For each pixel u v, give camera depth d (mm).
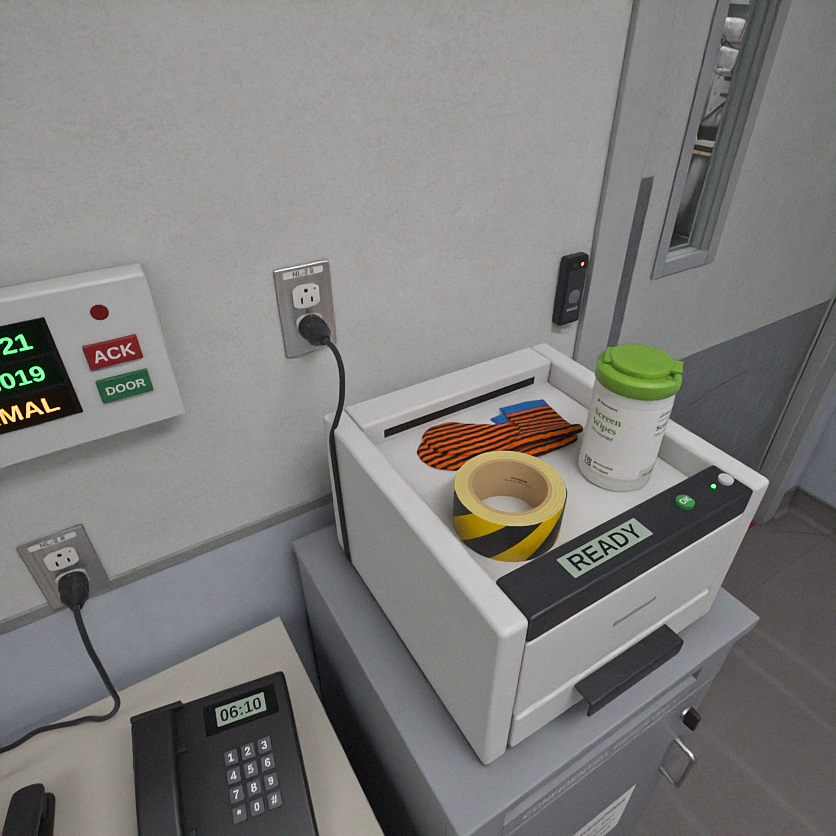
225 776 688
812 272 1498
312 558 828
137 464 698
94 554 724
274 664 857
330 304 723
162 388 630
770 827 1329
